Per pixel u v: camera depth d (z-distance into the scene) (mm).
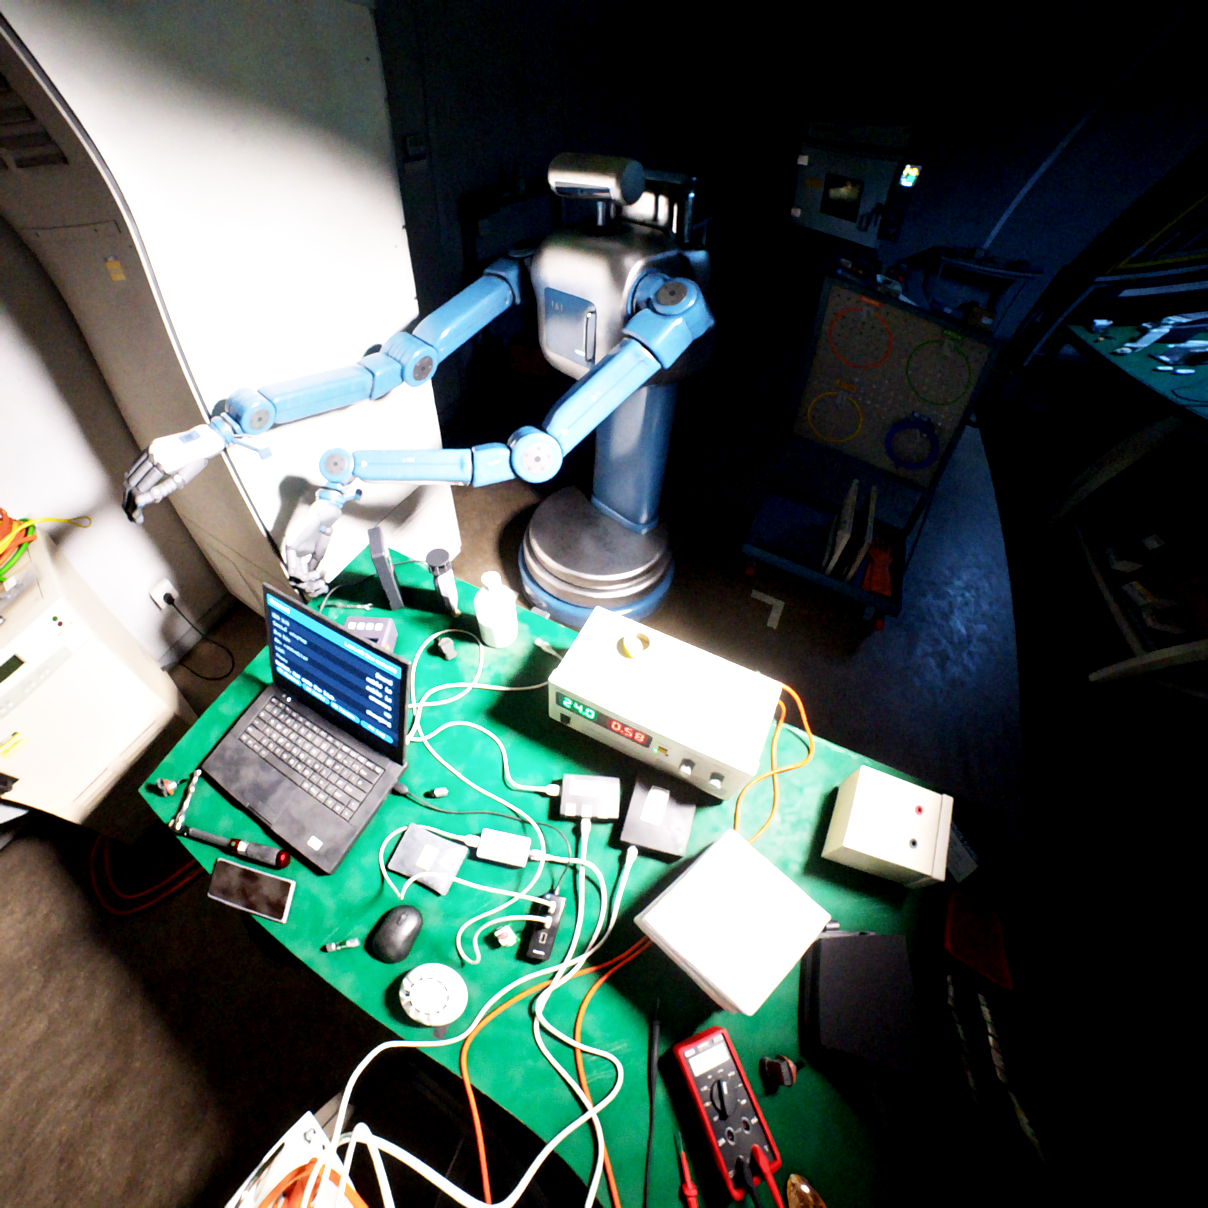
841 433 1865
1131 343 2094
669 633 1909
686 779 802
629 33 2605
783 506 2162
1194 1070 970
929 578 2005
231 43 622
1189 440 1745
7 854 1324
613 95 2810
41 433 1123
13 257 917
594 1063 536
